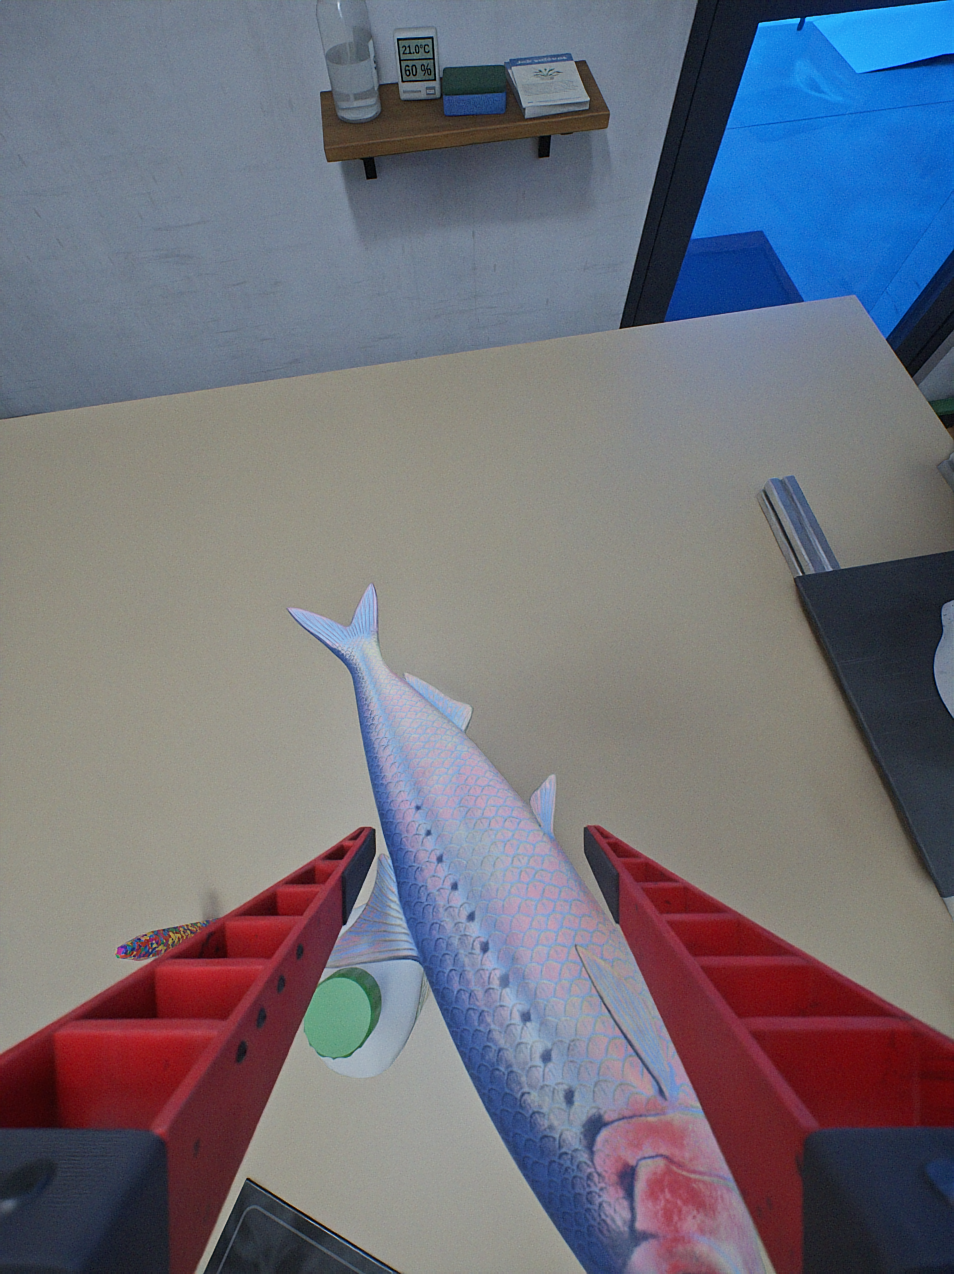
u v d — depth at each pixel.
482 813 0.153
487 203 1.029
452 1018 0.129
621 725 0.505
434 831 0.153
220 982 0.086
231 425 0.669
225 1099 0.068
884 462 0.614
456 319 1.237
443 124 0.797
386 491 0.621
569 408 0.662
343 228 1.032
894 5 0.890
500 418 0.659
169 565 0.591
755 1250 0.104
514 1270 0.362
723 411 0.652
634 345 0.701
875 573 0.518
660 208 1.115
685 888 0.116
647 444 0.636
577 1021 0.119
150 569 0.590
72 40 0.764
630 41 0.851
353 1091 0.403
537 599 0.560
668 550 0.578
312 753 0.504
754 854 0.458
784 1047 0.070
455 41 0.822
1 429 0.679
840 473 0.610
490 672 0.530
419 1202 0.377
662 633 0.540
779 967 0.085
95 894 0.463
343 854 0.147
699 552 0.576
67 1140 0.054
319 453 0.647
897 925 0.434
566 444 0.640
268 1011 0.082
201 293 1.102
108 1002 0.078
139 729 0.519
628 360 0.691
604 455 0.631
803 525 0.555
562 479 0.620
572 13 0.813
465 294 1.186
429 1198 0.378
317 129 0.892
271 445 0.654
